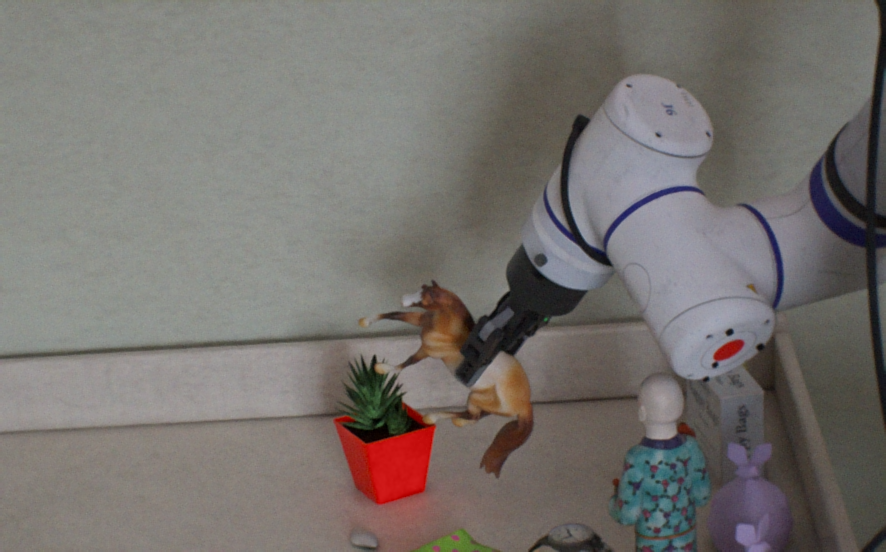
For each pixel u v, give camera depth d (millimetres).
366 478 2331
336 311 2561
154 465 2467
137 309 2567
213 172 2508
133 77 2473
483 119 2478
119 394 2556
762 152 2482
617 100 1975
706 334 1907
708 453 2345
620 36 2442
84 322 2574
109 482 2434
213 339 2577
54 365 2546
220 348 2542
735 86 2457
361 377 2320
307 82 2470
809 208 1955
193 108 2484
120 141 2499
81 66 2471
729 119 2470
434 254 2534
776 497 2145
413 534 2265
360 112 2480
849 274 1987
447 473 2393
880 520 2631
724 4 2426
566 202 2014
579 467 2382
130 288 2558
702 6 2427
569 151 2026
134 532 2316
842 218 1922
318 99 2476
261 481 2409
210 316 2567
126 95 2481
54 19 2453
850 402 2580
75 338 2581
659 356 2520
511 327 2138
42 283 2559
